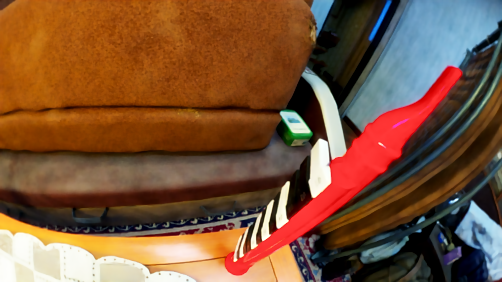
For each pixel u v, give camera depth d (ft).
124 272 0.803
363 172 0.309
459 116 0.943
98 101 1.184
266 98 1.763
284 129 2.757
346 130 6.518
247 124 1.870
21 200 1.018
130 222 2.167
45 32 0.644
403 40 4.310
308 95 3.111
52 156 1.415
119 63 1.064
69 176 1.384
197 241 1.103
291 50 1.511
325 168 0.347
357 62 9.226
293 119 2.909
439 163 1.171
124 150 1.662
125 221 2.106
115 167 1.676
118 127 1.418
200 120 1.628
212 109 1.679
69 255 0.689
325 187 0.336
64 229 1.799
